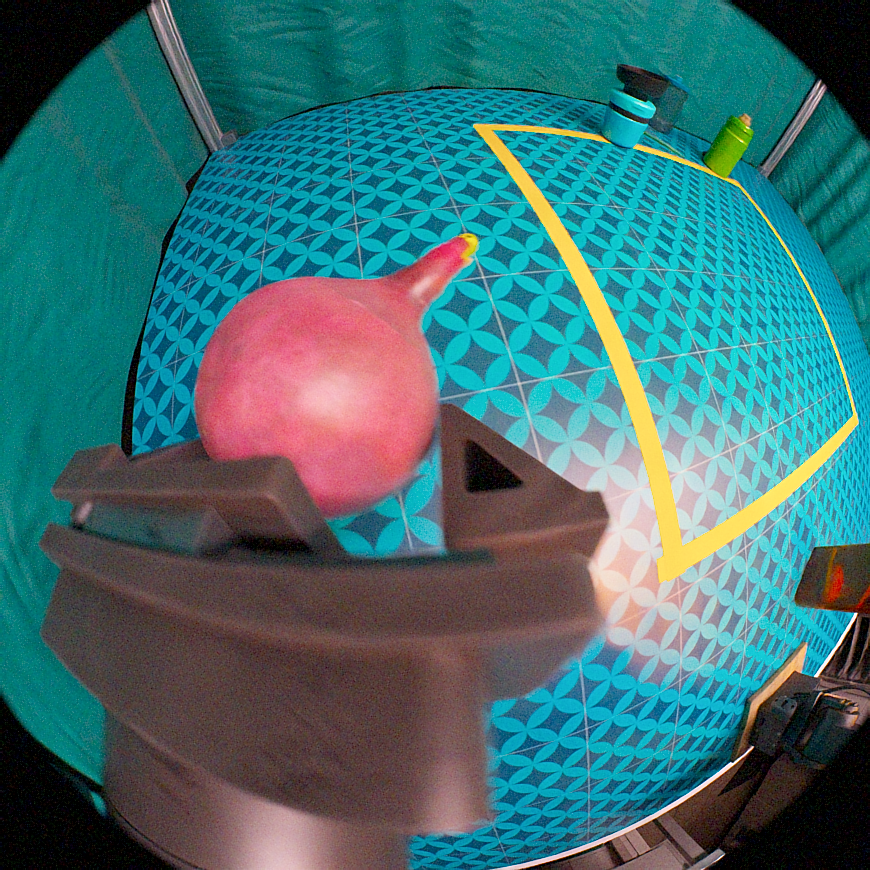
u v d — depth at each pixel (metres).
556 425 0.262
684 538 0.239
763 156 0.428
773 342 0.293
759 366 0.282
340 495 0.071
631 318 0.288
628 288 0.297
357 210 0.318
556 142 0.369
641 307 0.292
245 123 0.379
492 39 0.301
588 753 0.186
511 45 0.318
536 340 0.279
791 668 0.167
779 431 0.263
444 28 0.277
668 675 0.205
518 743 0.195
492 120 0.383
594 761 0.182
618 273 0.301
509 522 0.059
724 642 0.208
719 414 0.266
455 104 0.401
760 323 0.299
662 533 0.240
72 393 0.178
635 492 0.249
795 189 0.394
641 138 0.407
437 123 0.376
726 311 0.299
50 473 0.134
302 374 0.060
